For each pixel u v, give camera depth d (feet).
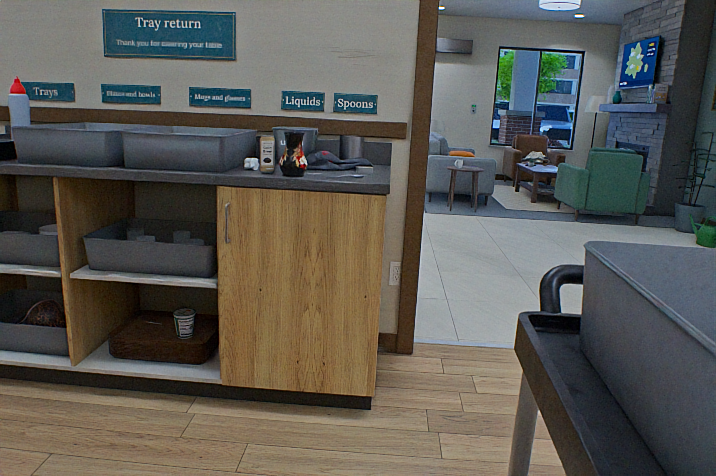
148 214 8.191
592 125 30.614
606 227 19.318
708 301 2.101
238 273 6.244
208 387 6.922
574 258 14.799
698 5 20.335
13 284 8.264
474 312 10.436
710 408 1.161
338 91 7.644
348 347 6.390
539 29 29.544
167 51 7.621
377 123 7.670
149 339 7.066
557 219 20.342
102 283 7.337
